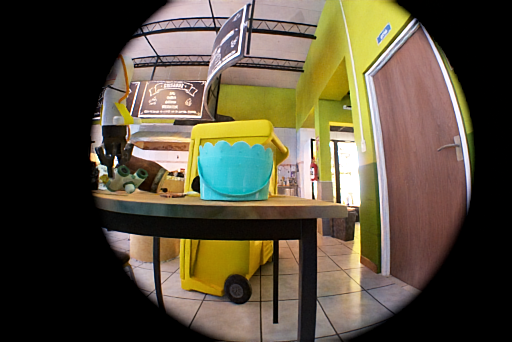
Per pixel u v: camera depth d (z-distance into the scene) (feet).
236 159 1.165
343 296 3.619
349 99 11.345
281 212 0.871
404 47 4.103
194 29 10.405
